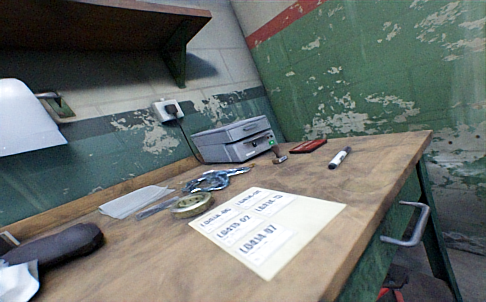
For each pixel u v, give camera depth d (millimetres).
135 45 692
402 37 682
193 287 219
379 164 383
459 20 599
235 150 650
